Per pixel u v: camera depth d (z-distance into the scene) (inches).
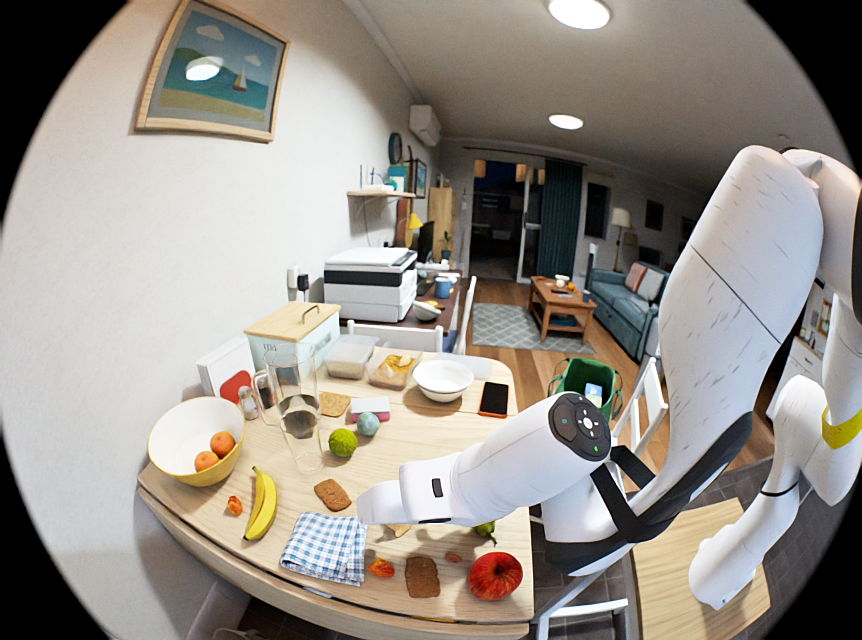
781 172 2.32
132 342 15.72
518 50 53.54
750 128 34.57
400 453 23.50
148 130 11.85
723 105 34.87
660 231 174.59
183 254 21.23
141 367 16.81
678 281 6.19
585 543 8.08
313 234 47.81
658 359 77.49
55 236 5.50
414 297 60.54
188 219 20.87
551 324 121.29
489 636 10.49
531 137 150.18
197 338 24.63
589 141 130.34
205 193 22.29
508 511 10.43
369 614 11.30
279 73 25.55
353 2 31.55
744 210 3.68
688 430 5.55
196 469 15.66
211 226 24.49
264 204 33.08
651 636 6.90
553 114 101.14
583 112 90.34
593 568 7.81
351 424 26.28
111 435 12.14
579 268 195.56
